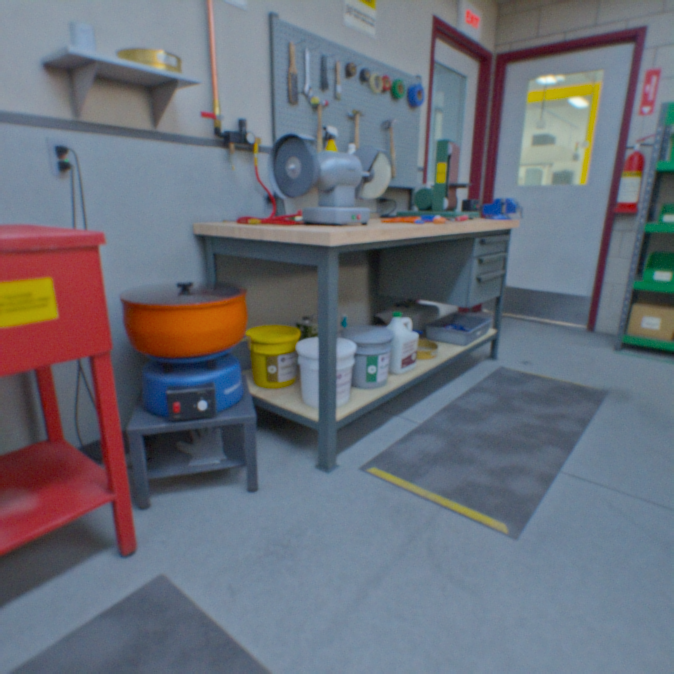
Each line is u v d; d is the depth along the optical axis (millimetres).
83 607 1151
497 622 1123
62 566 1279
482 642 1072
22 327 990
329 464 1740
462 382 2632
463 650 1052
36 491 1257
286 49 2063
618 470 1775
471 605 1170
